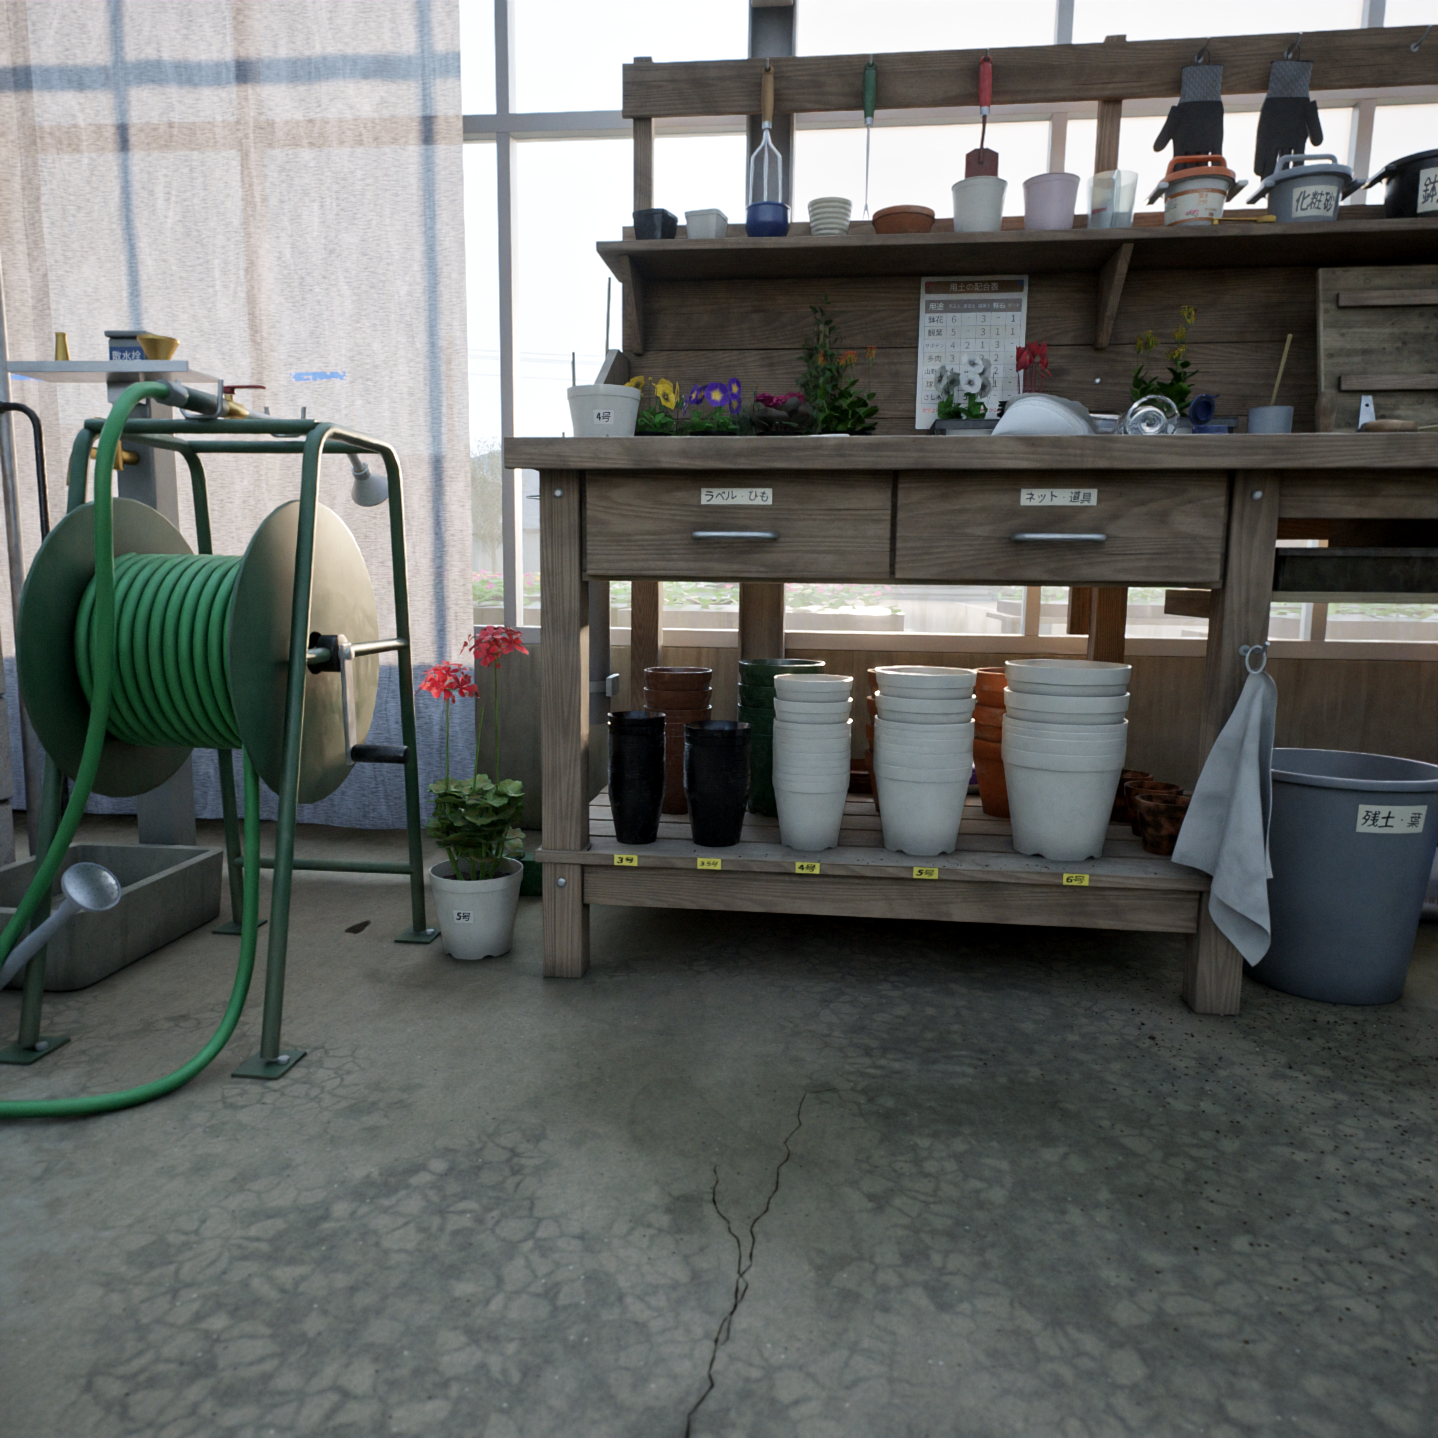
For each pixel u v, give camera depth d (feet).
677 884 5.201
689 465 4.685
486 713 8.269
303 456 4.507
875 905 5.104
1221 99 6.623
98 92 6.725
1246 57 6.649
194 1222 3.291
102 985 5.150
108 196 6.800
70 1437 2.485
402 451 6.766
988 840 5.522
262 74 6.562
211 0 6.552
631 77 7.065
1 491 7.062
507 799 5.542
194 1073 4.146
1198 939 4.942
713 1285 3.018
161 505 6.083
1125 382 6.949
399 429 6.746
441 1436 2.489
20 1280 3.025
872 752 6.105
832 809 5.233
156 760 5.056
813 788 5.168
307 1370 2.690
